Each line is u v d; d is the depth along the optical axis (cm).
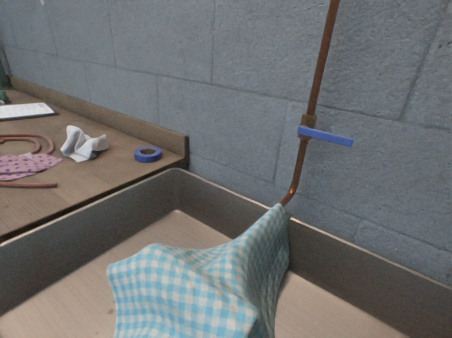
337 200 58.1
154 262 34.5
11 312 48.8
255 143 66.1
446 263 49.4
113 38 85.6
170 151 84.4
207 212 72.6
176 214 78.8
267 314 47.2
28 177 64.4
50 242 50.9
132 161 76.1
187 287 31.5
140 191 66.3
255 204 60.9
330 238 52.1
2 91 120.2
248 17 55.7
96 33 89.9
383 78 45.2
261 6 53.3
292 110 57.2
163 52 74.1
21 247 46.8
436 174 45.4
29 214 51.8
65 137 89.6
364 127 49.7
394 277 46.9
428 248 50.4
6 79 149.8
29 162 69.0
